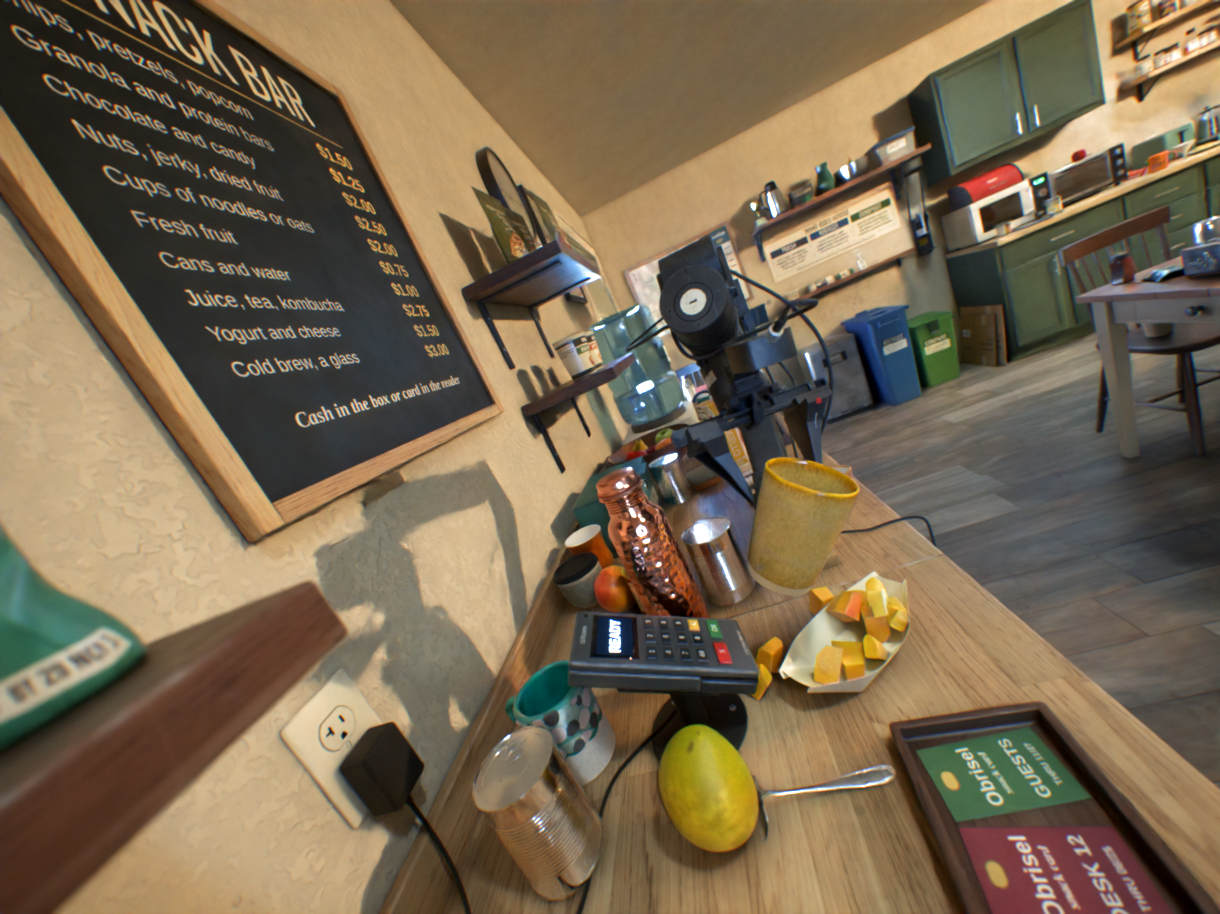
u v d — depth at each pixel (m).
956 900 0.279
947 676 0.413
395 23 1.221
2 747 0.120
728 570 0.624
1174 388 2.195
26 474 0.277
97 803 0.101
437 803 0.448
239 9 0.630
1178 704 1.049
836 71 3.134
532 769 0.372
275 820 0.330
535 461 1.016
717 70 2.399
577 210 3.579
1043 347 3.286
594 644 0.431
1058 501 1.816
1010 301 3.146
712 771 0.325
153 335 0.351
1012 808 0.303
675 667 0.411
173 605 0.320
